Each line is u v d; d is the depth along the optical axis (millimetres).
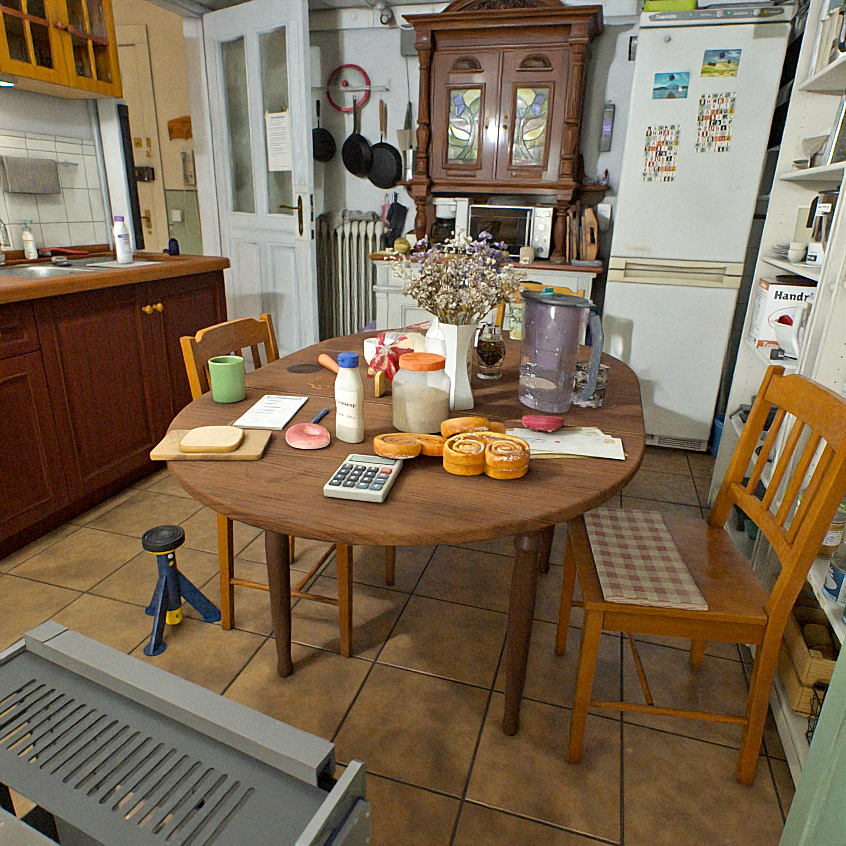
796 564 1170
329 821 637
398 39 3544
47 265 2586
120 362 2436
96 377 2329
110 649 834
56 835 978
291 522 918
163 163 4218
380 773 1368
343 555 1590
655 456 3159
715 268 2896
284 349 3881
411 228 3872
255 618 1857
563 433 1286
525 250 3174
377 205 3887
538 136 3232
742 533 2250
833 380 1512
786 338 2035
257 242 3761
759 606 1246
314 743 697
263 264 3785
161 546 1670
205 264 2805
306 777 675
